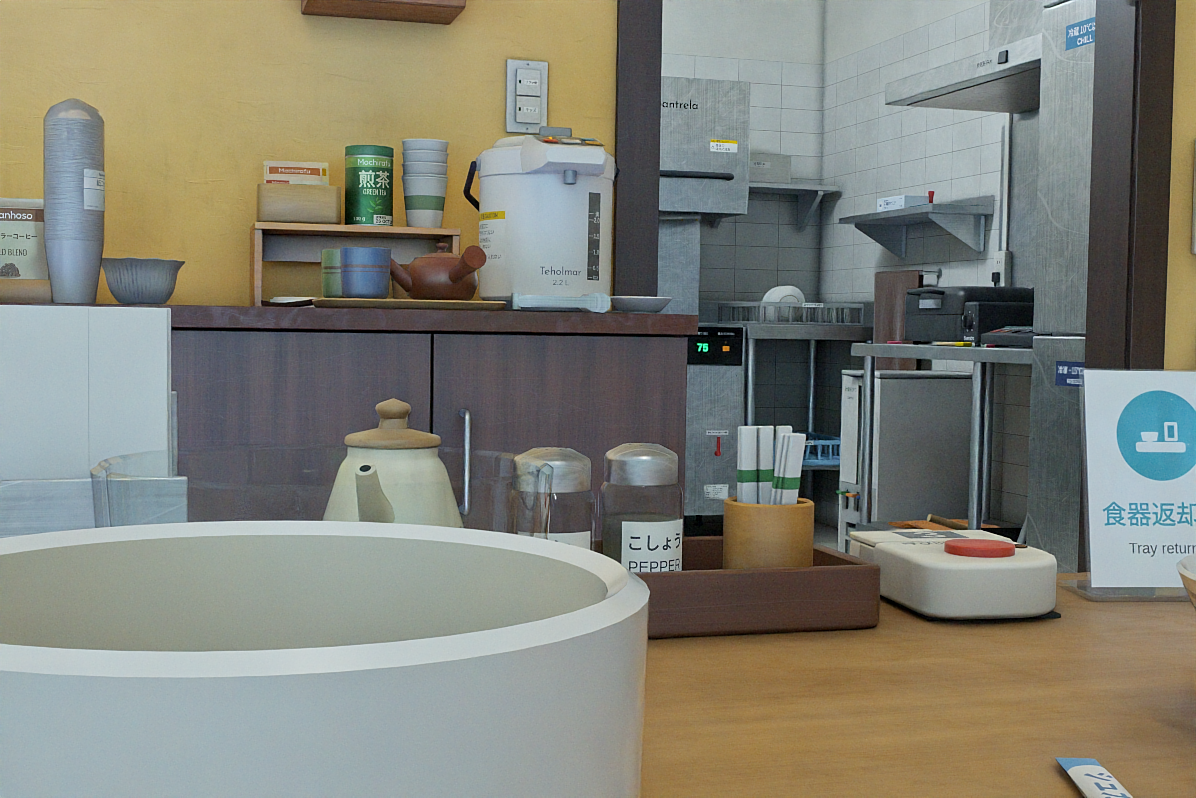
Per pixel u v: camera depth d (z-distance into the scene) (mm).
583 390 2021
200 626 183
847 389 5321
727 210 5712
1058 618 633
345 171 2297
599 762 132
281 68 2361
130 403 594
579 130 2502
